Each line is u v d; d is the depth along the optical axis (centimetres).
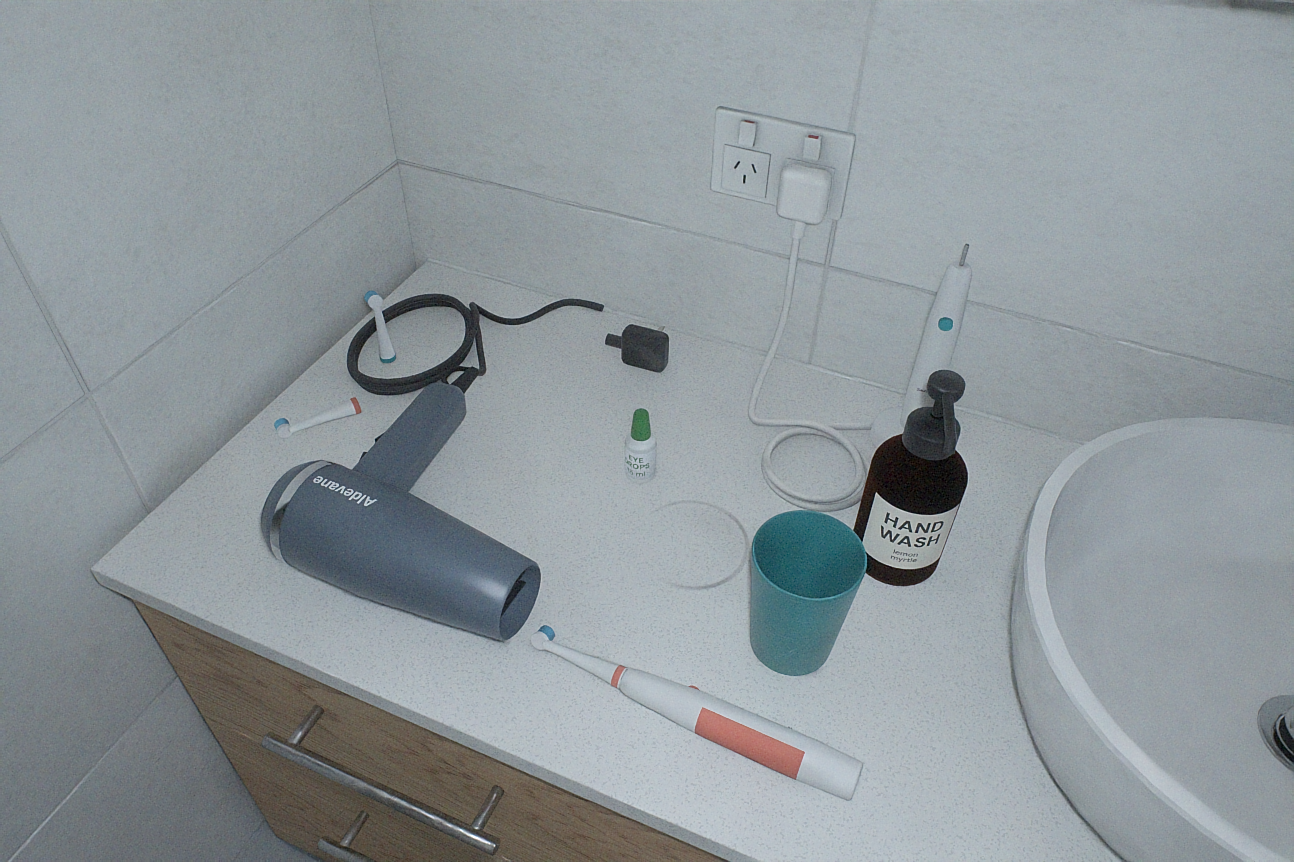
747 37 71.6
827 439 82.1
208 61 68.8
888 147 72.7
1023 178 70.1
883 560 68.9
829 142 73.4
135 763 83.4
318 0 77.3
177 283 72.2
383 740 71.6
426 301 93.7
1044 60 64.3
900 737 61.7
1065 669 50.7
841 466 79.8
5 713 68.7
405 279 101.1
